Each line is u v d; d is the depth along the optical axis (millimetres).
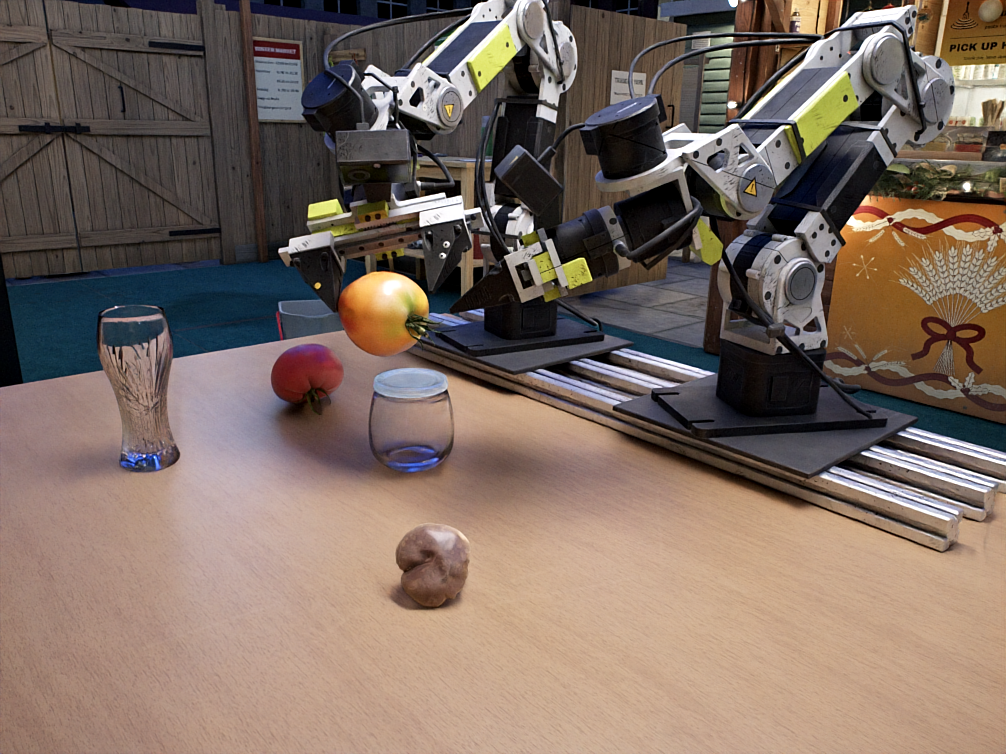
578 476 762
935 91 768
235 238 6371
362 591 567
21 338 4111
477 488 732
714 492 734
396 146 708
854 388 791
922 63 754
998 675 491
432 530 563
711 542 644
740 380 805
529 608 550
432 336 1119
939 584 590
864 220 3387
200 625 525
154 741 426
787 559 620
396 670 485
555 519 677
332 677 478
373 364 1108
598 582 584
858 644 518
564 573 595
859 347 3506
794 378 790
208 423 878
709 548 635
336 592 565
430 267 733
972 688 479
